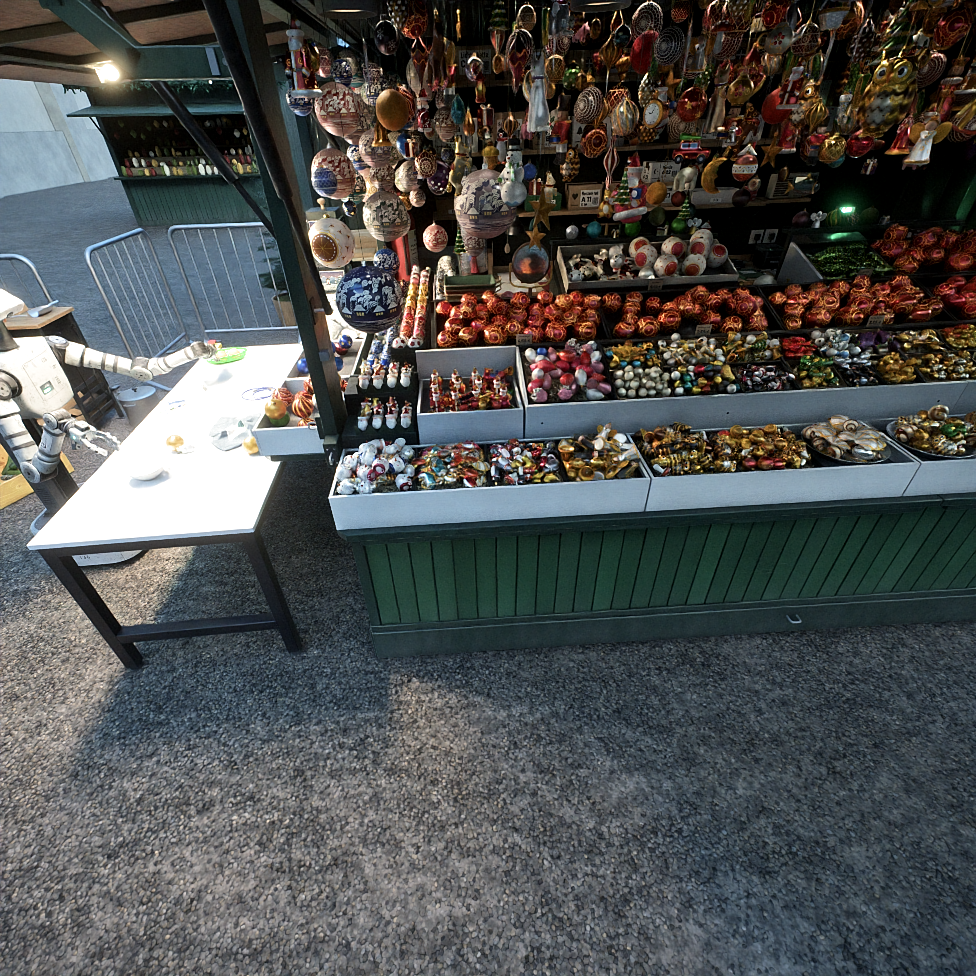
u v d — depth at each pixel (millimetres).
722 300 1769
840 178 3348
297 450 1674
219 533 1693
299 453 1682
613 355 1573
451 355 1620
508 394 1500
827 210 3457
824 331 1662
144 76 1007
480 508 1350
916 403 1537
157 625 1988
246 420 2252
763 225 3486
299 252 1203
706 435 1511
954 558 1954
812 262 1905
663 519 1381
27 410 2131
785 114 1239
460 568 1829
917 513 1801
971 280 1804
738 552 1866
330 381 1419
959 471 1373
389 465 1335
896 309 1674
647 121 1255
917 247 1869
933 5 1042
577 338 1656
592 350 1592
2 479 3196
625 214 1338
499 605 1963
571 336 1719
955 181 3070
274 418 1667
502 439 1520
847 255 1890
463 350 1612
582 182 3267
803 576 1965
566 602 1976
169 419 2330
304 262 1238
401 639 2026
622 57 1377
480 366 1648
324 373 1361
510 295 1973
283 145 1134
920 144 1176
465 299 1724
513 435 1514
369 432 1476
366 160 1437
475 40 2601
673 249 1784
